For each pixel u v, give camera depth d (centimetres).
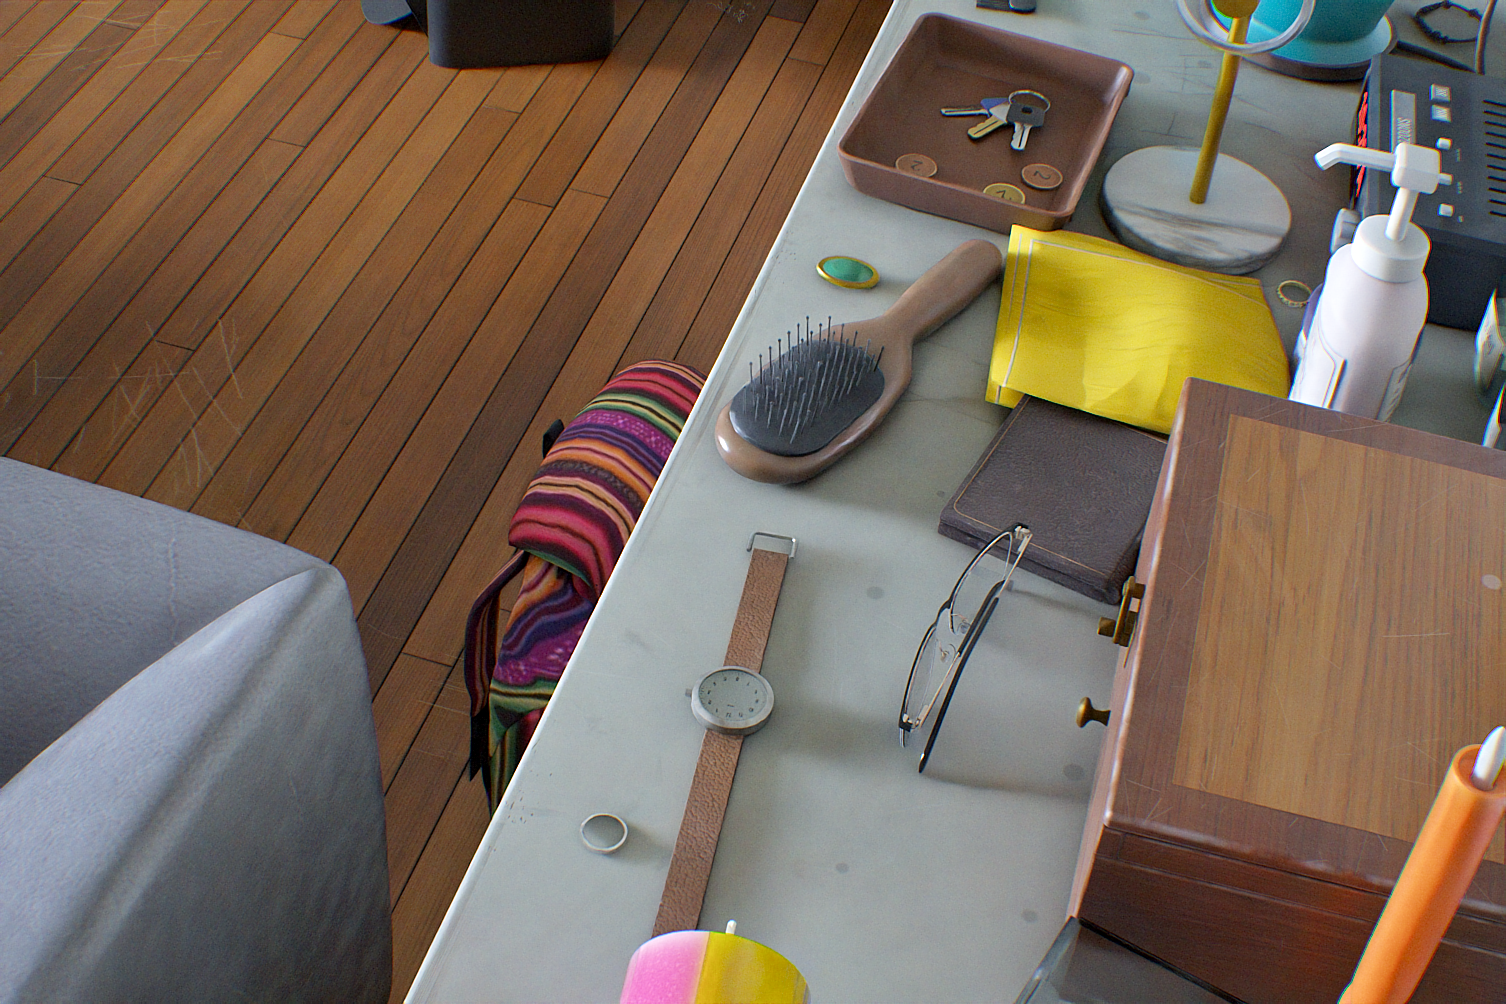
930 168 124.4
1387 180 117.5
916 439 108.0
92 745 109.0
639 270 257.1
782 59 293.7
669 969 76.3
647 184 269.9
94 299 245.8
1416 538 88.4
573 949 84.5
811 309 114.9
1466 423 112.5
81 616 116.9
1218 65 136.7
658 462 169.8
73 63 281.3
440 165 269.7
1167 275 117.1
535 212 263.9
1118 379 109.9
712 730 92.8
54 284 247.2
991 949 86.0
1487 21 126.3
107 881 100.8
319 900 124.7
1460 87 125.7
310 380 238.3
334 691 119.4
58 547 118.0
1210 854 76.6
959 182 123.9
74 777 106.9
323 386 237.7
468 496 226.9
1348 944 77.8
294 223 259.0
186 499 223.2
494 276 254.2
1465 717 81.2
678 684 95.0
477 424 235.1
